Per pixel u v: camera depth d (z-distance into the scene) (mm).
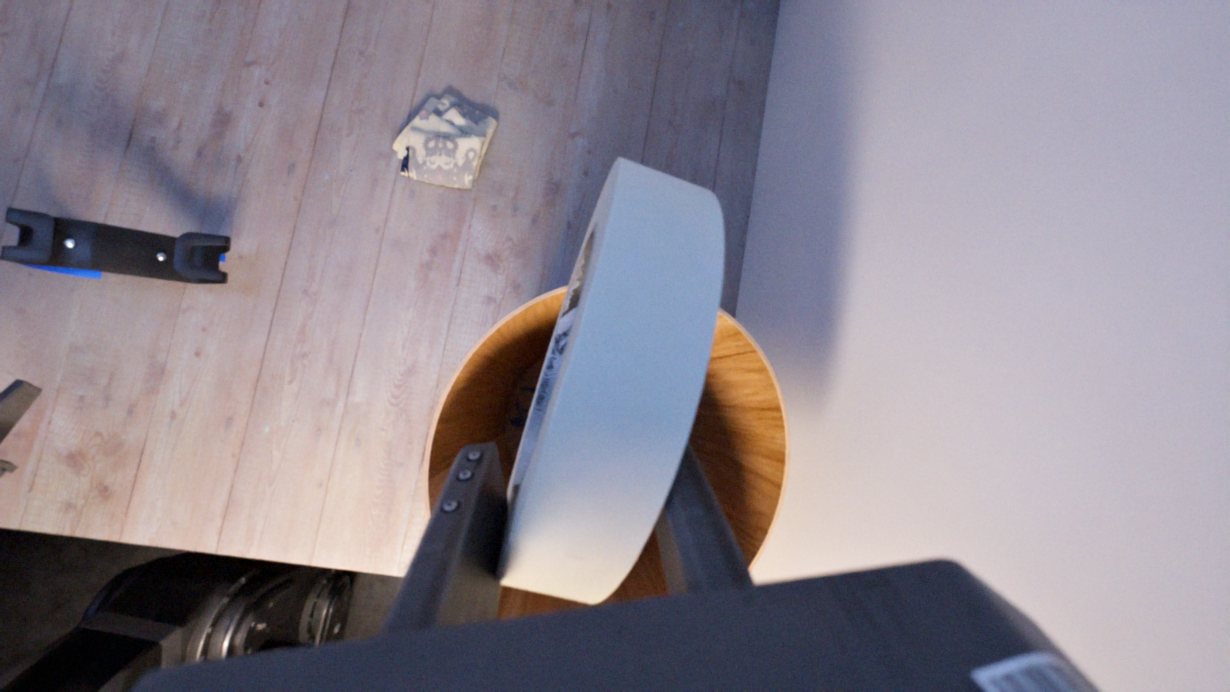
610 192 114
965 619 50
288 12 617
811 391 424
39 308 557
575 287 169
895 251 345
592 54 660
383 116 620
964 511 253
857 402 358
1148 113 200
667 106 667
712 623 52
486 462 107
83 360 558
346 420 585
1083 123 227
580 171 645
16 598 1182
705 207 107
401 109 624
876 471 324
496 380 459
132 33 593
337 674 50
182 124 591
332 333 592
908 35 375
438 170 600
